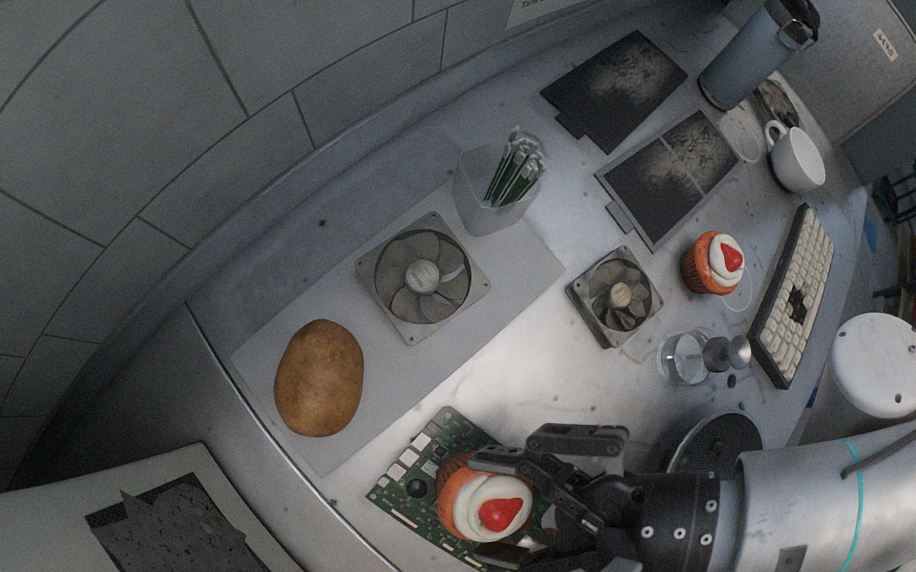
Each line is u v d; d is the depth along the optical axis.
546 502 0.338
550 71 0.461
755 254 0.441
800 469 0.124
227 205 0.295
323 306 0.356
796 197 0.486
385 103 0.352
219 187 0.269
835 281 0.462
